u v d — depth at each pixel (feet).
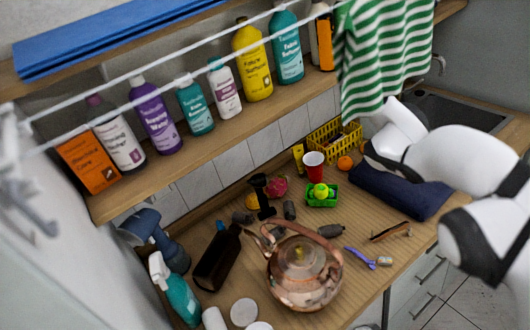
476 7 4.028
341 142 4.452
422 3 2.231
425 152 2.057
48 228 1.158
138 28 1.920
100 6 2.461
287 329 2.786
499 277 1.491
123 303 1.882
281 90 3.281
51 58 1.747
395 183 3.510
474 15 4.093
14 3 2.173
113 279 1.994
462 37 4.349
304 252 2.641
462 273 5.745
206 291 3.222
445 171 1.852
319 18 3.030
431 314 5.350
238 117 3.057
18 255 1.064
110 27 1.959
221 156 3.766
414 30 2.335
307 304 2.505
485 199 1.676
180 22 2.129
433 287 4.721
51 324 1.218
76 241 1.740
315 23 3.088
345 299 2.876
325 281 2.517
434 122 5.138
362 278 2.988
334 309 2.831
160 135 2.677
